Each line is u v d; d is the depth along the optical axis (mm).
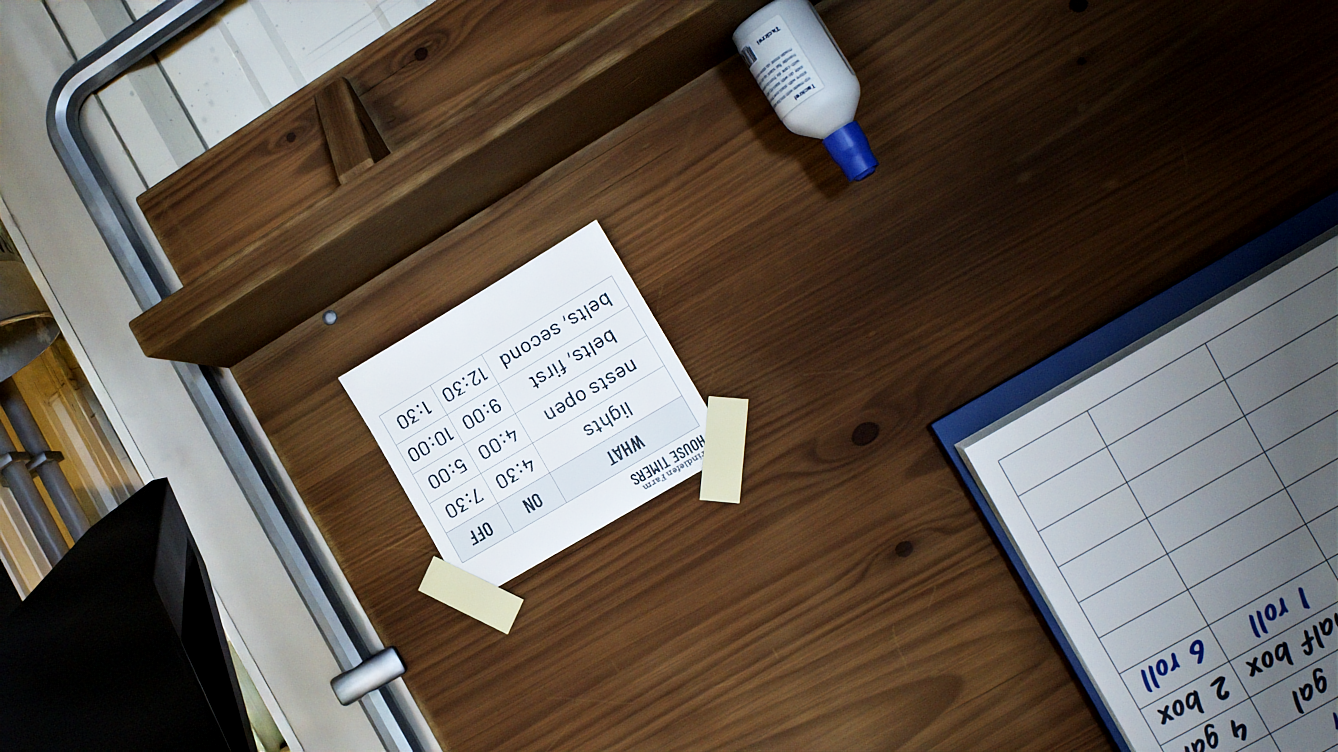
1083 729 758
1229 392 724
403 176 708
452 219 801
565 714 815
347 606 853
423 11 824
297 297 782
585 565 811
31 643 100
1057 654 761
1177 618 735
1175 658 735
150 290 858
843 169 734
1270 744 726
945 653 772
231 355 824
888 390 776
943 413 770
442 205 763
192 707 79
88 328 883
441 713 829
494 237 818
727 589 795
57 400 3894
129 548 120
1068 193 755
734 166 790
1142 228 748
